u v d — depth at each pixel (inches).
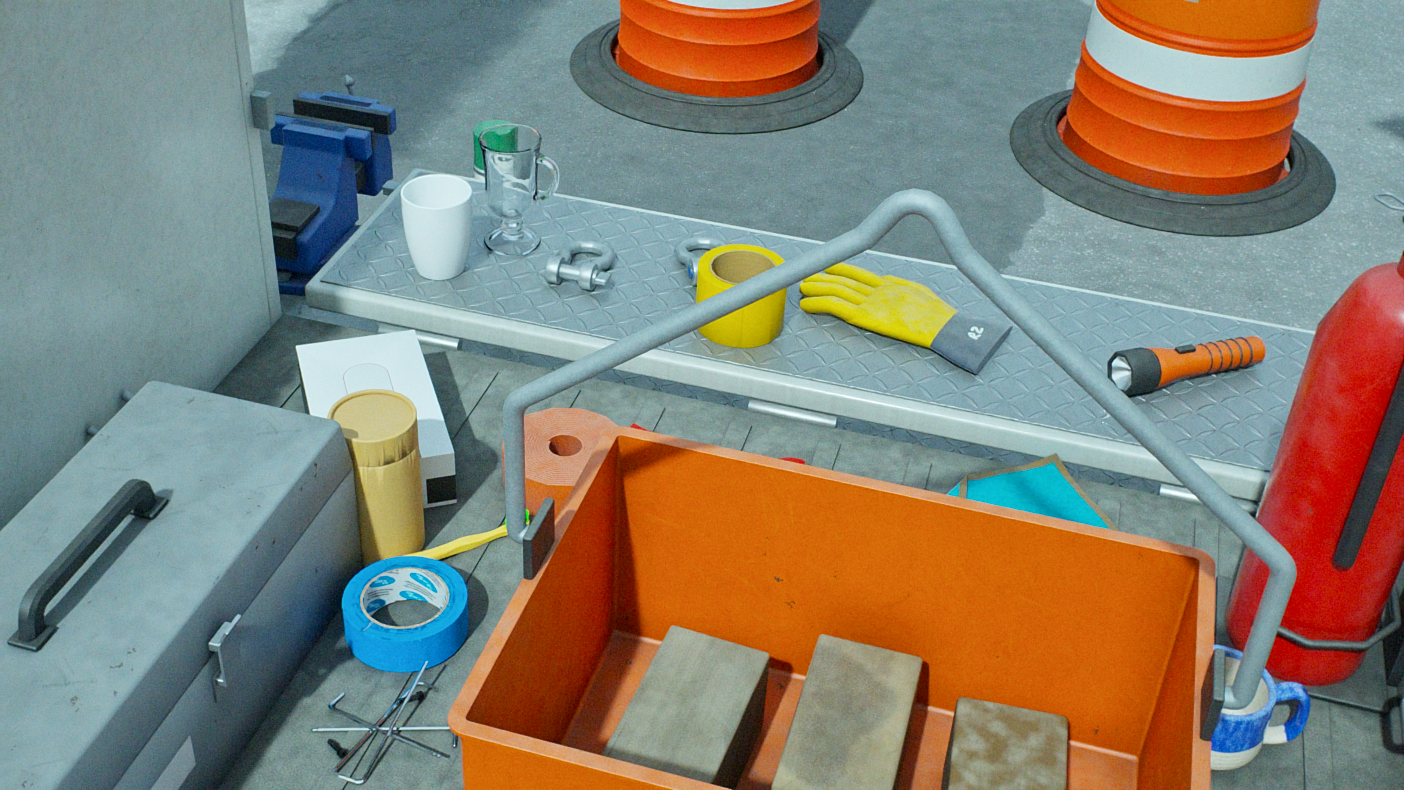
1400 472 51.73
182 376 67.37
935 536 50.93
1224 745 53.19
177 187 64.10
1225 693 42.43
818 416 69.58
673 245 78.43
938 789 52.15
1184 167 158.51
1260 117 156.17
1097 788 52.43
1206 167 158.25
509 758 42.19
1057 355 38.13
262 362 71.94
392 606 59.49
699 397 83.08
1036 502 65.75
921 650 53.74
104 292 60.55
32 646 46.91
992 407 68.37
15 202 54.34
